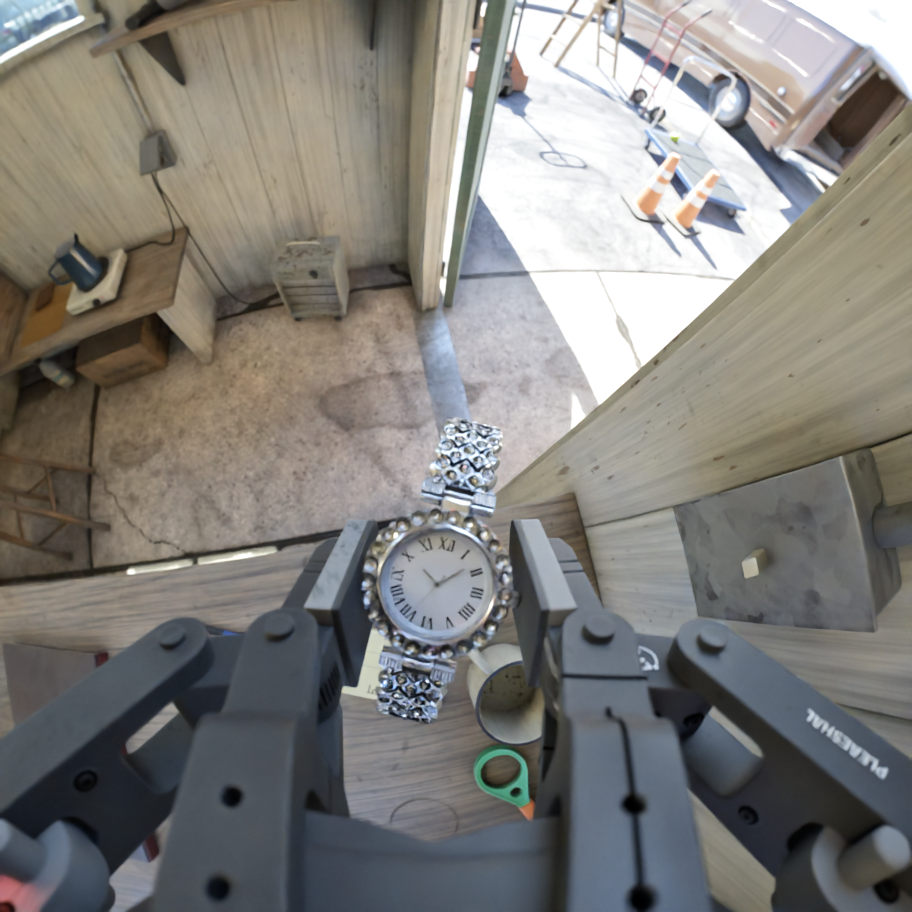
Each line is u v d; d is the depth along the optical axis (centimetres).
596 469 38.3
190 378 135.8
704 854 20.4
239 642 5.4
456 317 156.7
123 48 40.5
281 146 90.5
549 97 239.8
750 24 180.7
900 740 7.8
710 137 273.1
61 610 31.5
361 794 31.6
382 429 139.4
